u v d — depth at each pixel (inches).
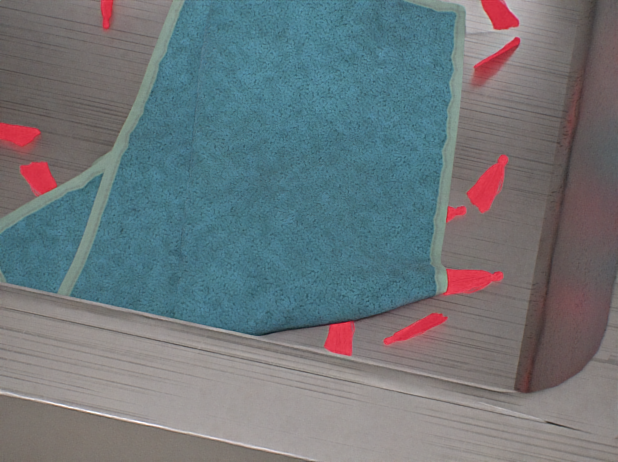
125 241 31.83
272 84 33.08
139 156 32.34
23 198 32.43
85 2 33.95
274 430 24.45
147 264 31.59
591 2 34.18
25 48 33.55
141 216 31.93
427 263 31.89
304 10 33.20
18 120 32.99
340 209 31.92
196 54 33.46
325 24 33.11
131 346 24.83
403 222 32.28
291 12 33.29
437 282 31.31
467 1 34.22
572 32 34.05
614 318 25.23
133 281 31.48
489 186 32.76
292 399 24.62
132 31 33.75
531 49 33.88
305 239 31.40
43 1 33.93
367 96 33.07
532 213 32.64
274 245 31.32
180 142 32.57
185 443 24.42
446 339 31.69
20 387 24.56
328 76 33.03
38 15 33.81
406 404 24.65
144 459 24.32
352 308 31.13
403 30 33.62
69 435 24.41
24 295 25.07
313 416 24.54
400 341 31.65
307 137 32.73
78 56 33.52
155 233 31.79
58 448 24.34
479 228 32.49
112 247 31.84
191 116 32.90
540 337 31.39
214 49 33.11
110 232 31.94
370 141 32.88
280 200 31.79
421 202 32.50
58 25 33.75
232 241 31.33
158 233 31.78
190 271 31.13
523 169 32.96
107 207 32.08
